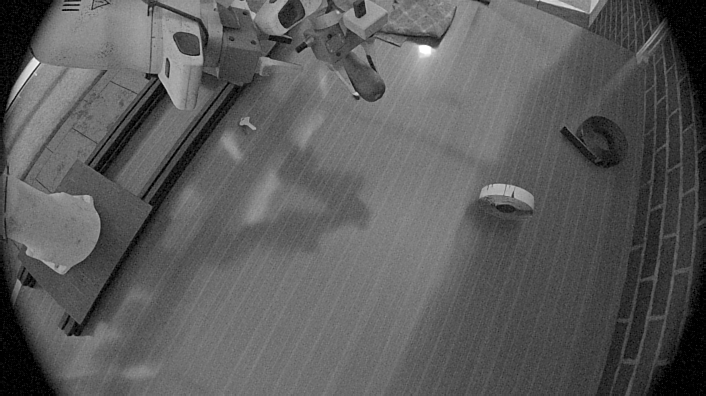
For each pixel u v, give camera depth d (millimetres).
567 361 574
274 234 683
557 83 818
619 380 643
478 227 679
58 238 550
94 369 581
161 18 274
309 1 323
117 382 573
